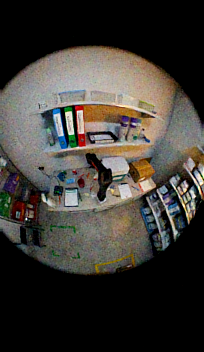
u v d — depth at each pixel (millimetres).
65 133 486
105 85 393
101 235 895
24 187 1055
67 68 233
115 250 609
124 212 1227
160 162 1038
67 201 683
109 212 1263
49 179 1150
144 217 1042
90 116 592
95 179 891
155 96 420
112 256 504
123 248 614
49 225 951
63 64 192
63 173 857
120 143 592
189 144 388
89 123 640
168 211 504
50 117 516
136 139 683
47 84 296
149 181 841
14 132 466
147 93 415
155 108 534
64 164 958
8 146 532
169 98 378
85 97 459
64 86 354
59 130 420
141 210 1186
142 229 845
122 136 586
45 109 297
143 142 644
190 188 277
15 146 576
